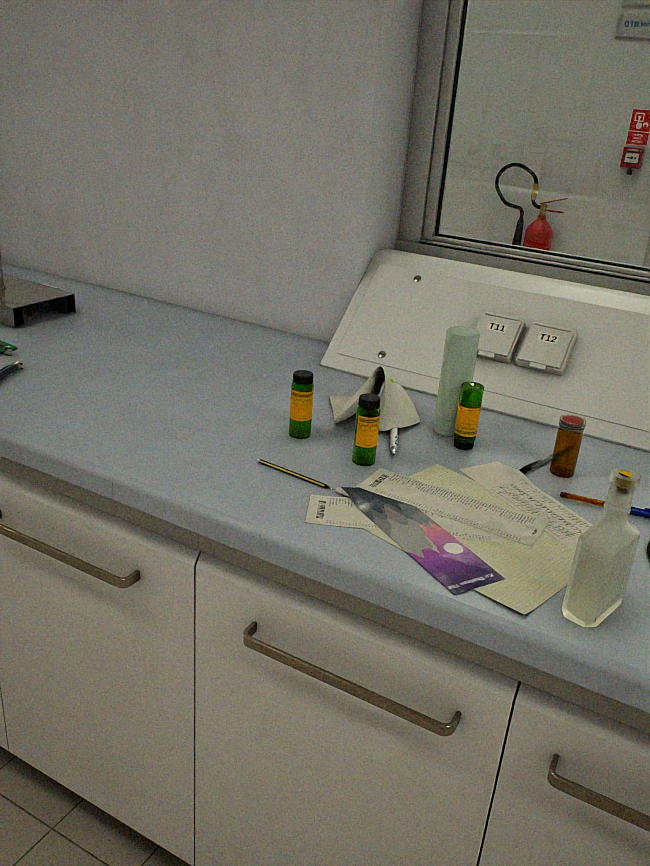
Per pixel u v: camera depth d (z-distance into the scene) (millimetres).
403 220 1626
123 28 1616
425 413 1314
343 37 1394
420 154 1563
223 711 1153
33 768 1689
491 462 1162
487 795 953
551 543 968
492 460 1169
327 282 1576
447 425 1228
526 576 899
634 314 1341
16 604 1335
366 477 1092
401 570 894
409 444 1199
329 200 1513
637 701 770
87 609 1238
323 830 1130
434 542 949
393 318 1481
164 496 1014
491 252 1558
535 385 1336
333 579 914
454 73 1497
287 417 1260
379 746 1017
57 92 1758
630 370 1298
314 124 1477
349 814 1090
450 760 964
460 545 947
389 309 1493
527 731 891
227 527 972
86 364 1411
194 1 1515
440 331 1438
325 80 1437
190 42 1549
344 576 904
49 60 1739
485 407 1346
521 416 1319
